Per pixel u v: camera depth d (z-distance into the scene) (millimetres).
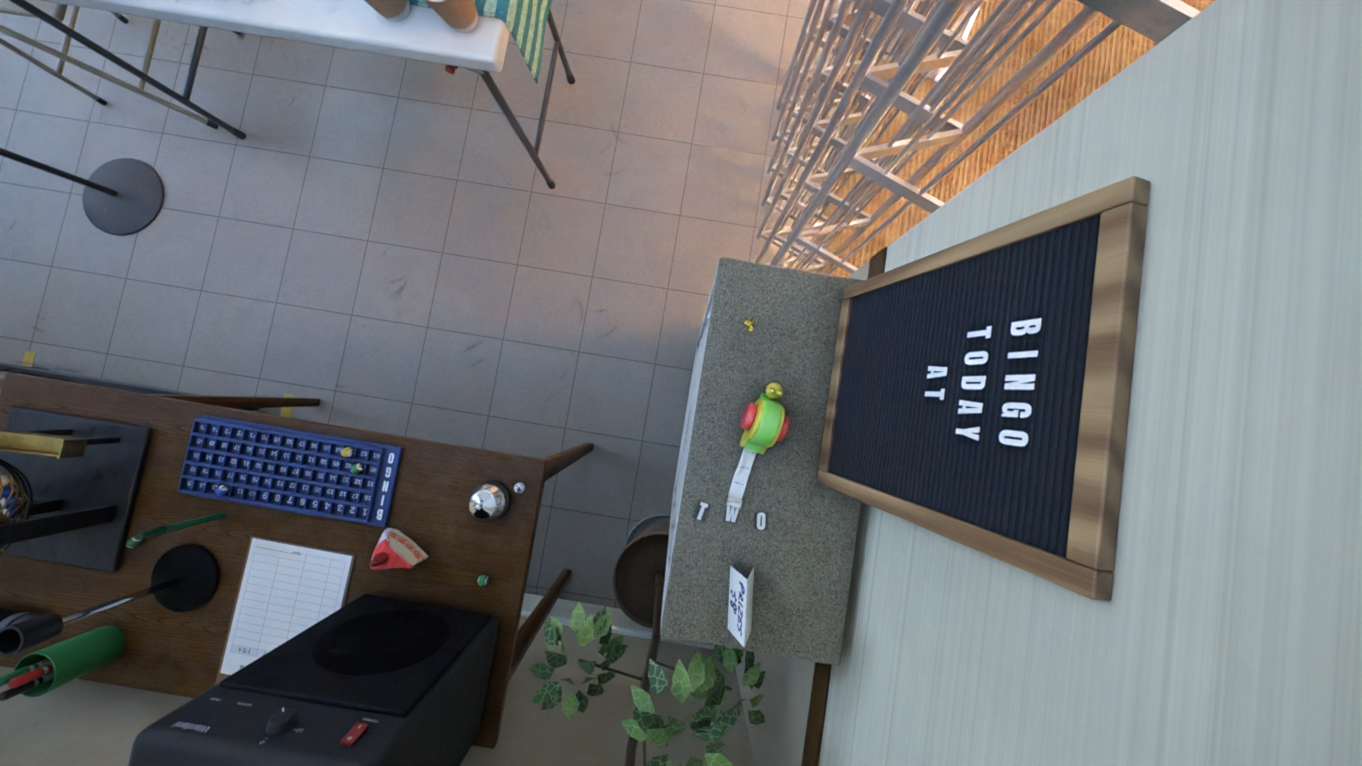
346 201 1711
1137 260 302
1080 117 378
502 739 970
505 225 1707
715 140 1733
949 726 417
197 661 888
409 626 789
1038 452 340
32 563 899
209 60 1747
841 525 636
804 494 639
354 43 992
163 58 1747
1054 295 349
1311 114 229
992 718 369
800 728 778
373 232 1704
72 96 1735
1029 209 422
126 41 1751
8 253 1693
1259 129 250
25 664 801
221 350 1671
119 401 922
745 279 659
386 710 598
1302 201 227
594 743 999
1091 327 314
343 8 981
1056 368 337
